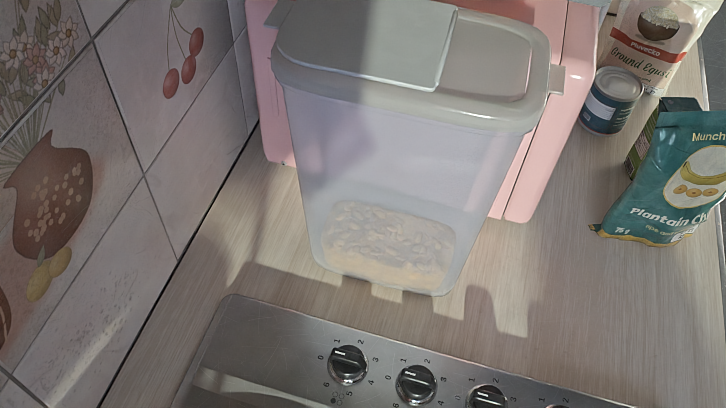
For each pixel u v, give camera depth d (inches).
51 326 18.15
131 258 22.05
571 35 21.19
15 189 15.12
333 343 23.71
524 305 25.82
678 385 23.86
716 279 27.03
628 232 27.32
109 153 18.91
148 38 19.41
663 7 30.87
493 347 24.57
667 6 30.76
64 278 18.19
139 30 18.79
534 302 25.93
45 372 18.40
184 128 23.65
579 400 22.70
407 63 16.60
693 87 35.20
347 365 22.51
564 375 23.95
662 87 33.65
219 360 23.06
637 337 25.10
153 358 23.63
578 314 25.66
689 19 30.53
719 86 41.00
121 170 19.86
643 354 24.64
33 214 16.05
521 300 25.96
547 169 24.10
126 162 20.04
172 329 24.42
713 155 23.21
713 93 41.57
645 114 33.55
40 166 15.85
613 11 39.02
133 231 21.71
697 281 26.92
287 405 22.35
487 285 26.35
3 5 13.21
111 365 22.53
